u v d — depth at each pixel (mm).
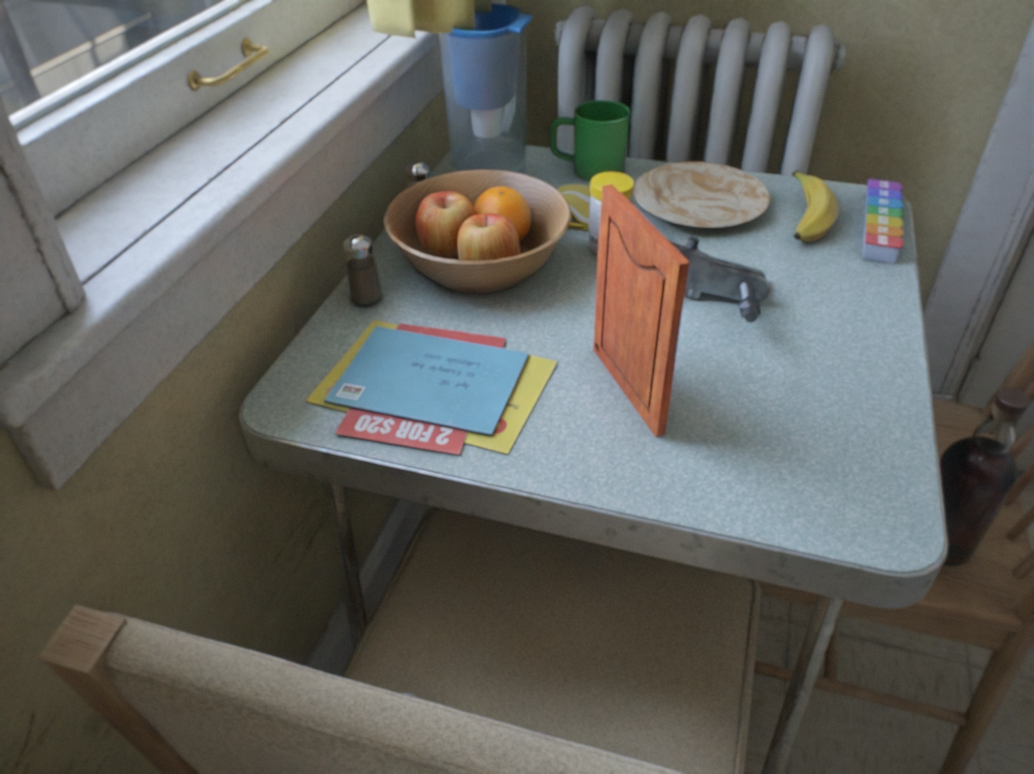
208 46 930
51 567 713
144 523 823
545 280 1040
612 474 789
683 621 973
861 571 707
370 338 942
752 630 972
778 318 973
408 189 1067
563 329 963
